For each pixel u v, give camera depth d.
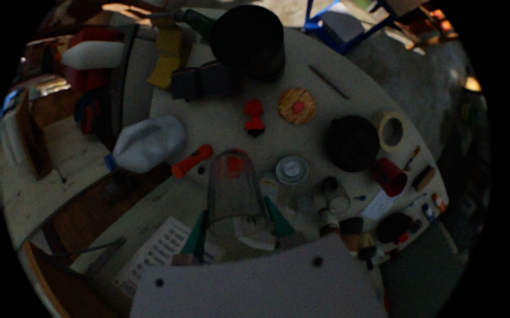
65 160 0.261
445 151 0.566
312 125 0.342
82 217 0.218
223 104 0.387
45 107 0.276
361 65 0.771
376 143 0.232
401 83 0.661
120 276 0.175
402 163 0.280
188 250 0.098
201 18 0.199
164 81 0.356
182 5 0.872
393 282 0.315
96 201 0.283
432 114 0.571
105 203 0.300
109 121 0.419
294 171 0.403
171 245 0.311
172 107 0.439
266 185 0.370
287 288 0.051
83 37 0.130
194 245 0.103
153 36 0.324
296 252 0.069
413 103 0.668
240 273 0.065
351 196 0.385
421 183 0.238
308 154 0.378
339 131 0.261
